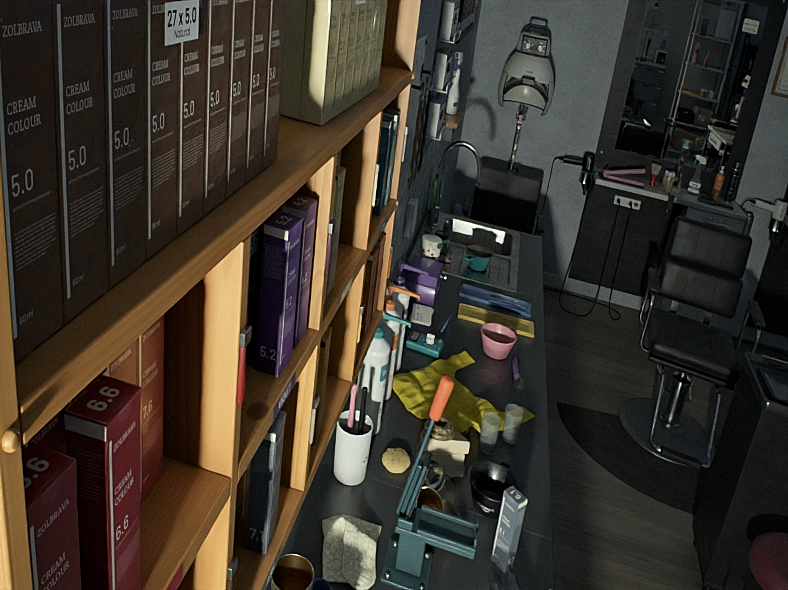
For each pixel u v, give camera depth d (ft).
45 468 1.280
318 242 2.893
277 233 2.470
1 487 1.044
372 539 4.847
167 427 2.151
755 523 8.988
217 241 1.717
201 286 1.970
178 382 2.090
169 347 2.059
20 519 1.105
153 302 1.437
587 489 11.286
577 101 16.758
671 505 11.303
